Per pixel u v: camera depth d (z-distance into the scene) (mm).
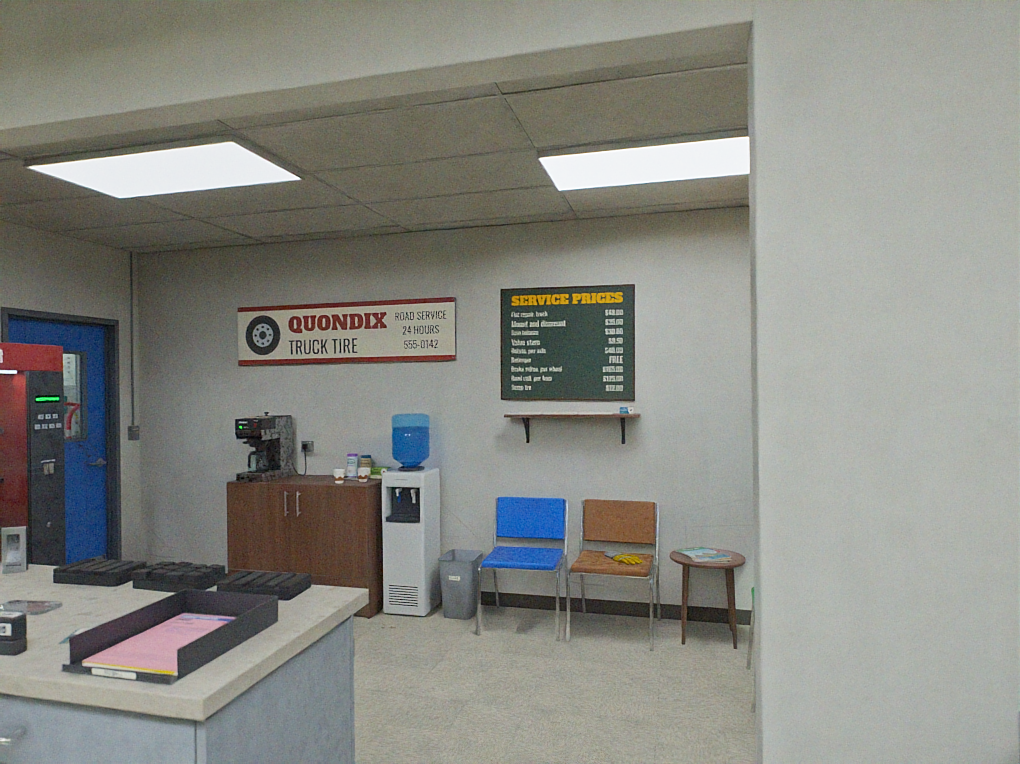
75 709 1261
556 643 4015
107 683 1231
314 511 4562
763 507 1347
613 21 1422
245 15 1656
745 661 3721
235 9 1663
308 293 5090
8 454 3743
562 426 4585
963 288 1254
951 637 1261
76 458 5021
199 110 1752
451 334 4760
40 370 3763
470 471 4758
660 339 4413
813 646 1323
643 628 4243
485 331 4726
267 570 4659
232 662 1318
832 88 1311
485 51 1495
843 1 1306
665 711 3165
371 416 4957
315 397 5077
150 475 5472
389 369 4918
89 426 5135
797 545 1330
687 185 3831
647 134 3040
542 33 1462
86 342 5118
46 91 1819
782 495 1337
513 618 4456
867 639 1298
